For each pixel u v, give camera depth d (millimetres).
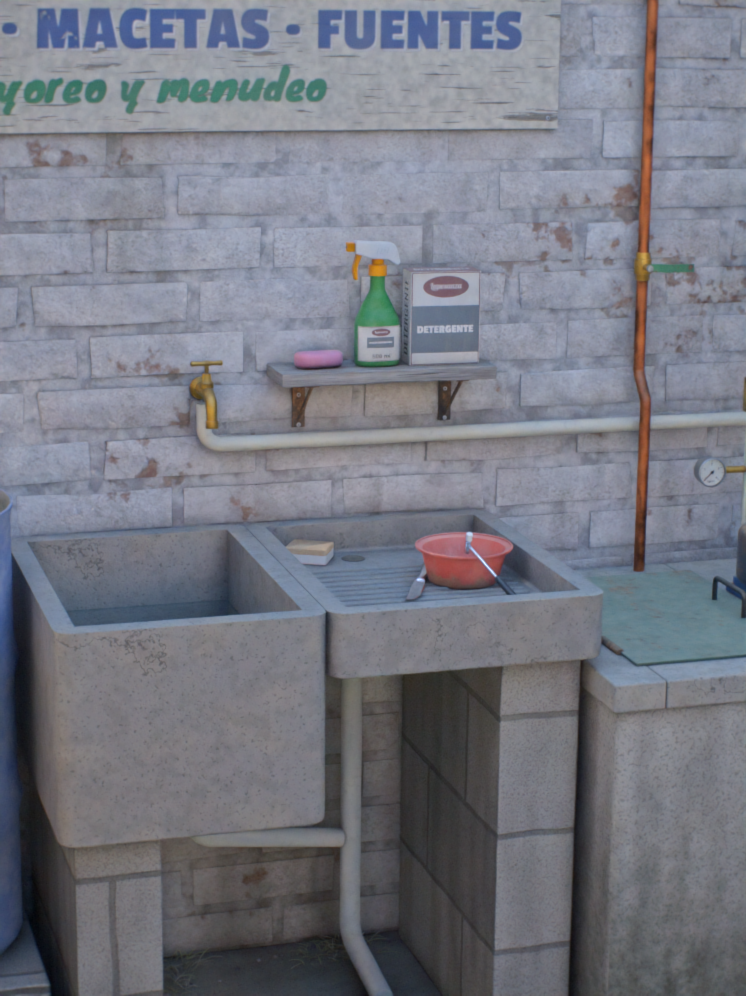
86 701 3292
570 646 3511
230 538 3871
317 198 3859
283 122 3797
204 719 3355
